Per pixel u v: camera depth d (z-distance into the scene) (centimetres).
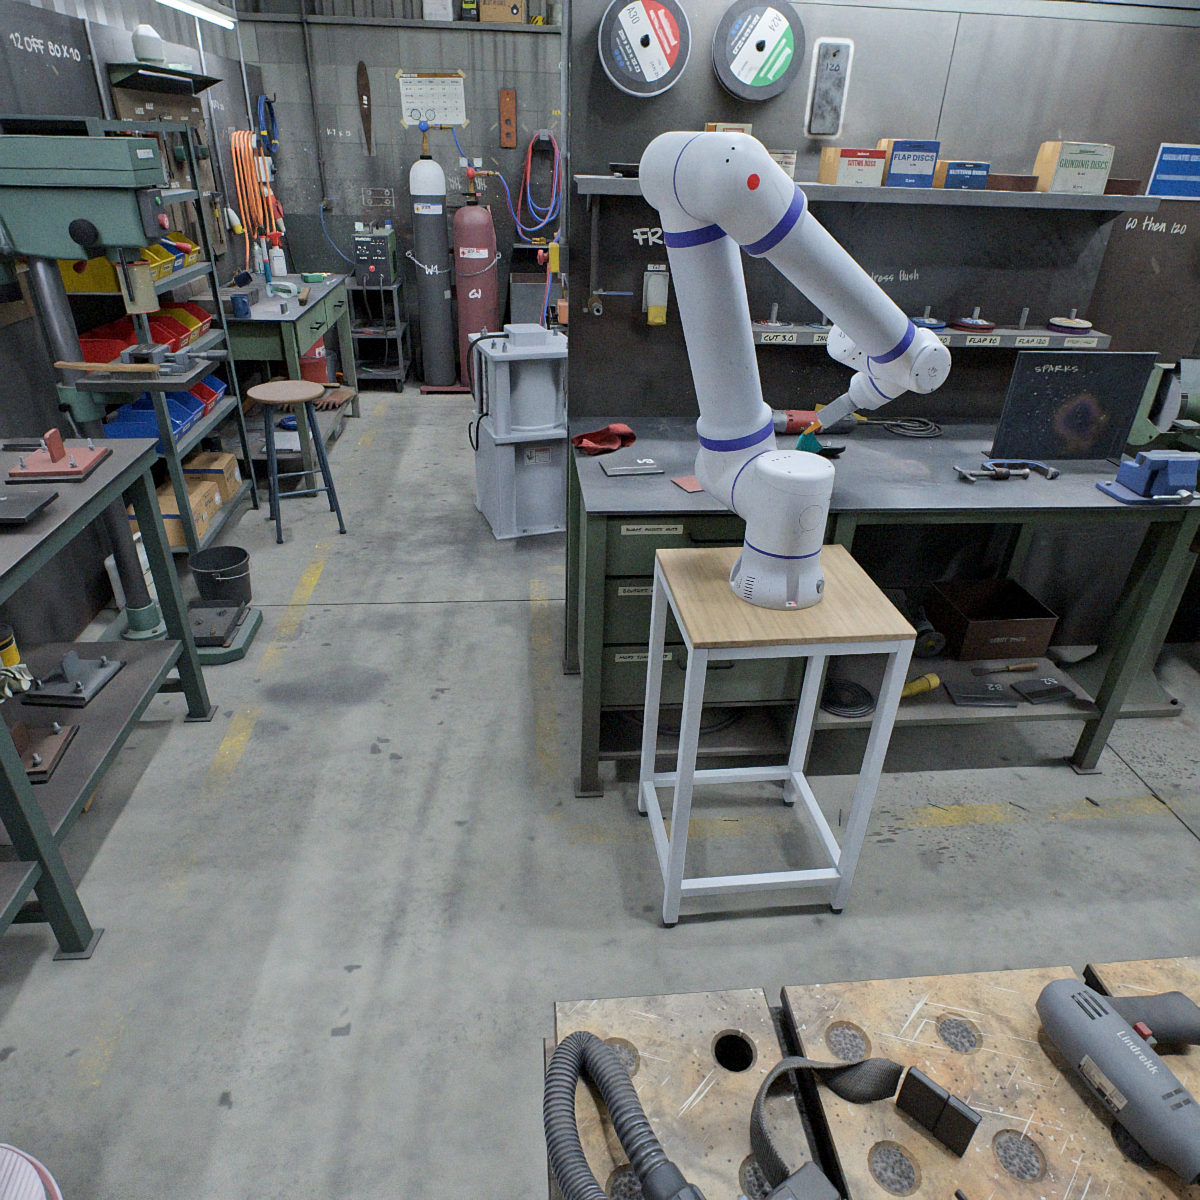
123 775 236.5
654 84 204.0
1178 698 285.9
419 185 527.2
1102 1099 81.8
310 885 204.3
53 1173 145.9
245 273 422.0
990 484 210.6
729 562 185.3
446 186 573.2
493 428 368.8
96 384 237.0
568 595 274.0
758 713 252.1
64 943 183.0
